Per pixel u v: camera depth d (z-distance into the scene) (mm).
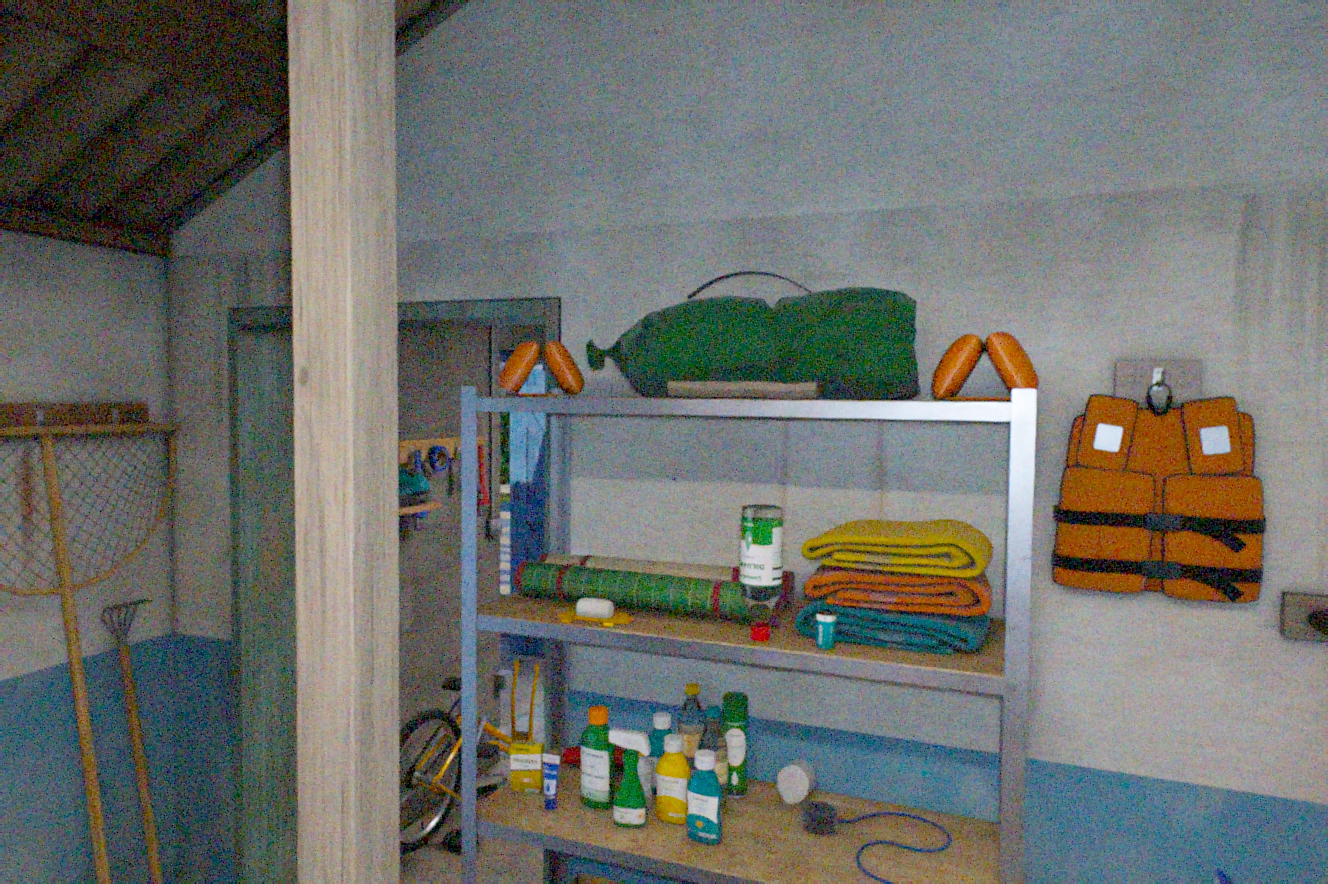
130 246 2419
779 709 1930
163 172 2344
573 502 2095
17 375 2175
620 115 2007
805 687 1906
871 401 1438
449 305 2195
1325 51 1523
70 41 1779
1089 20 1651
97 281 2358
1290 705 1582
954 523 1631
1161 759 1661
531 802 1829
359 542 940
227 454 2493
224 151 2317
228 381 2482
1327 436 1545
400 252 2247
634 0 1983
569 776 1954
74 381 2307
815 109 1845
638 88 1988
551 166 2078
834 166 1835
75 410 2292
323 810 958
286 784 2674
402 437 3565
